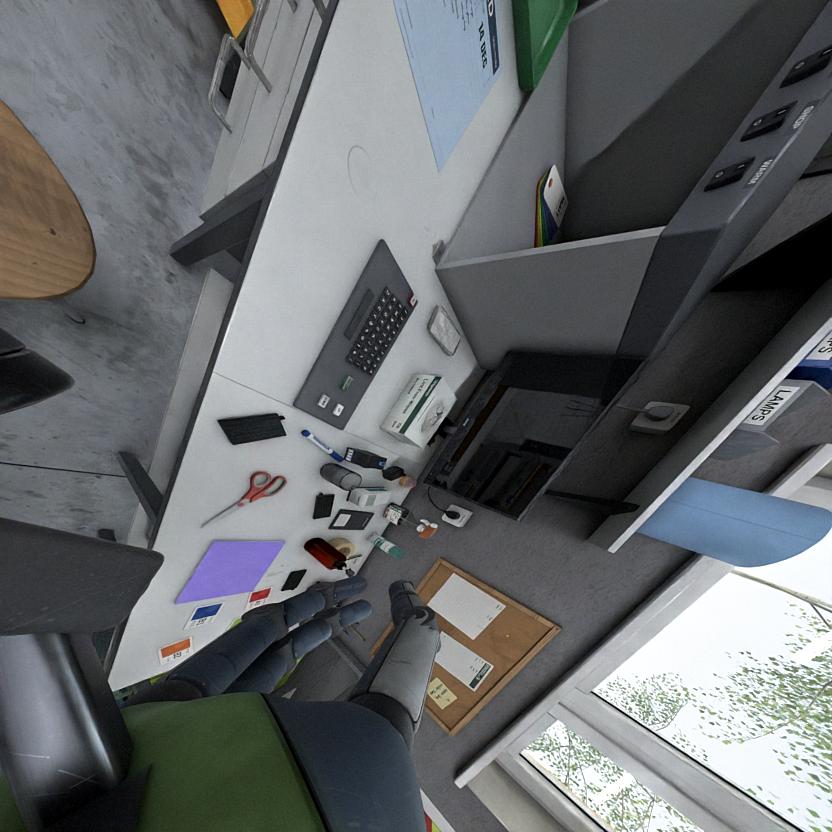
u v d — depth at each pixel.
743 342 0.561
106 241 0.660
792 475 0.492
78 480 0.887
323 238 0.361
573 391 0.569
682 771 0.649
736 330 0.568
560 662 0.694
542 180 0.539
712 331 0.588
